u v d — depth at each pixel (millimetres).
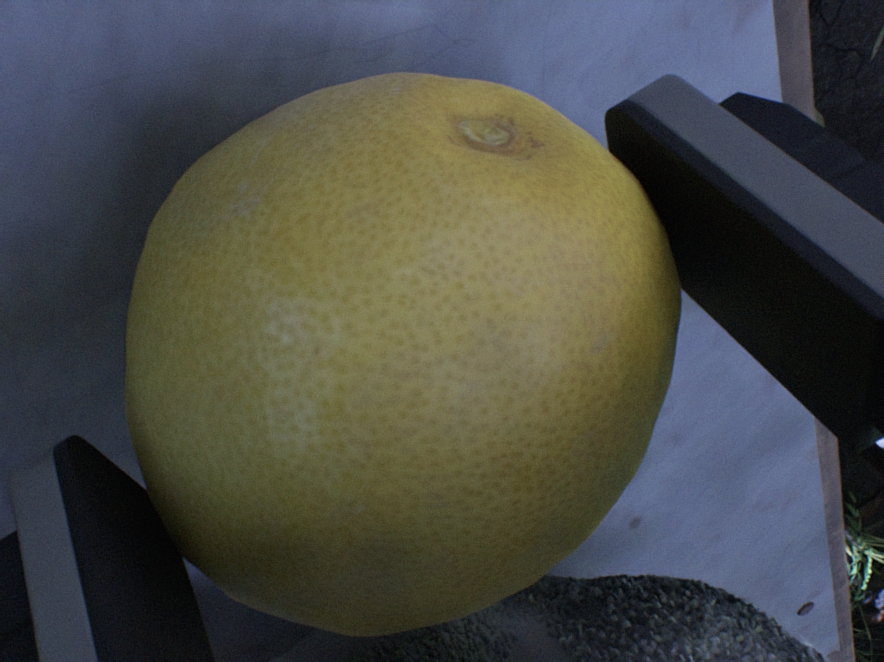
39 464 89
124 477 100
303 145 80
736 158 81
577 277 75
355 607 88
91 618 77
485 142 80
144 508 101
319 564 83
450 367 72
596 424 78
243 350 75
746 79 145
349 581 84
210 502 83
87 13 97
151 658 80
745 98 91
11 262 110
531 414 74
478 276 72
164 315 83
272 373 74
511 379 73
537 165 79
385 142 77
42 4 95
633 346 78
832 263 72
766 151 81
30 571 82
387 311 71
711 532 241
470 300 72
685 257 96
